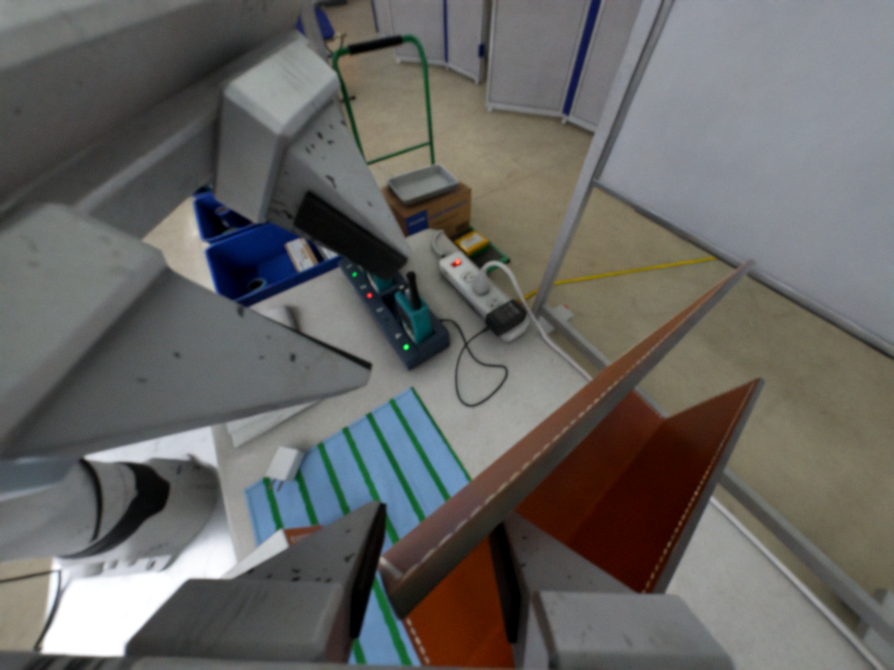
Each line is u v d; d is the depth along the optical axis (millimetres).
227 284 789
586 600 50
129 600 439
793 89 361
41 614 893
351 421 473
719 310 1476
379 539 77
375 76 3622
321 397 55
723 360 1319
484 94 3190
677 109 466
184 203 2149
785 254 441
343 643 55
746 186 441
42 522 308
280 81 54
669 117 479
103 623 425
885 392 1216
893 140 321
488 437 454
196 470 517
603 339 1398
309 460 441
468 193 1434
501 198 2075
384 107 3059
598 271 1650
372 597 351
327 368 51
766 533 961
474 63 3255
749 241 470
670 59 444
